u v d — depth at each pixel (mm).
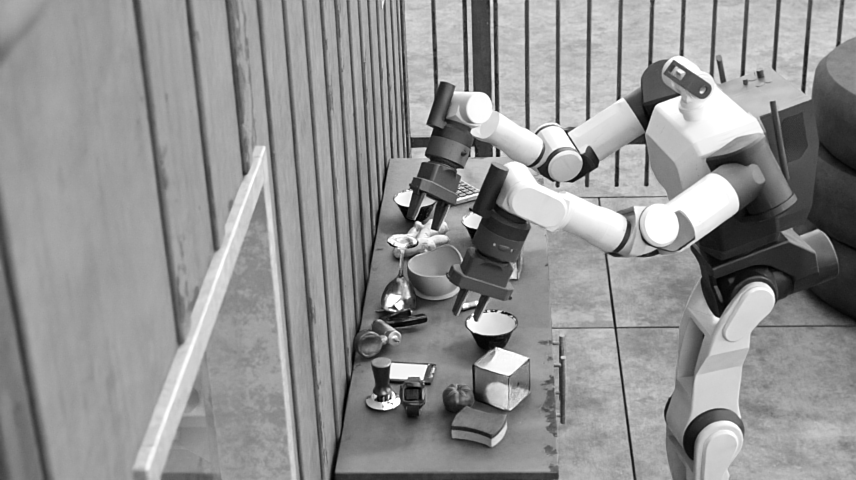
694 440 3314
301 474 2248
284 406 2035
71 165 1110
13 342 939
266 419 2046
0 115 937
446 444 2665
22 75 1001
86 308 1144
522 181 2623
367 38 3365
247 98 1844
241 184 1794
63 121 1091
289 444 2067
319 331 2492
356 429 2716
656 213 2703
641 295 5224
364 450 2656
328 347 2609
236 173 1766
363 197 3169
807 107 2984
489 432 2645
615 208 5853
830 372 4737
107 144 1208
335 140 2685
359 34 3190
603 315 5109
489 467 2599
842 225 4857
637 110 3221
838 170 4858
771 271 3199
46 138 1051
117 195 1237
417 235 3369
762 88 3072
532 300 3123
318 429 2450
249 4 1865
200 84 1543
